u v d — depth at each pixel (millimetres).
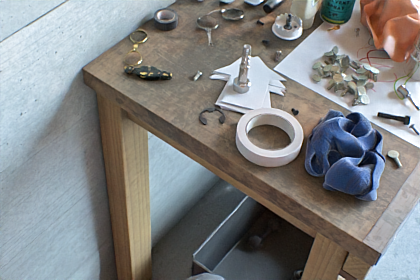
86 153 1268
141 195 1426
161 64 1121
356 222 921
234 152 996
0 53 924
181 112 1047
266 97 1075
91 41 1091
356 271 957
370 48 1182
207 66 1124
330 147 981
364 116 1010
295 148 975
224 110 1055
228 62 1134
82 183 1316
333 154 978
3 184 1093
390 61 1160
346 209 935
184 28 1191
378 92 1104
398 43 1162
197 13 1223
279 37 1189
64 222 1338
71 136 1191
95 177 1349
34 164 1139
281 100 1078
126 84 1083
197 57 1139
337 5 1182
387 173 985
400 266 1852
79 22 1037
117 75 1096
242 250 1852
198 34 1181
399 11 1162
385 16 1174
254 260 1832
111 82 1084
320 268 1045
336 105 1078
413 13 1143
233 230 1770
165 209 1774
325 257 1016
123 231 1490
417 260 1869
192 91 1081
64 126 1155
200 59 1136
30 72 1001
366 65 1141
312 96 1089
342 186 933
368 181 929
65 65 1065
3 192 1105
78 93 1138
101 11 1071
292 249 1863
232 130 1026
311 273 1073
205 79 1102
